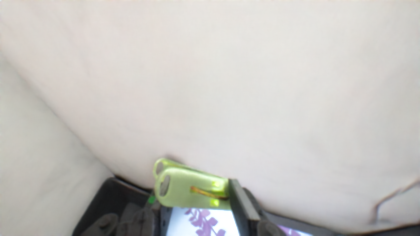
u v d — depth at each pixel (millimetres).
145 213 55
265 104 110
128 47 121
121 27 111
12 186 257
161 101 153
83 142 416
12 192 256
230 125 139
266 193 210
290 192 184
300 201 192
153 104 162
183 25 93
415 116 76
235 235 213
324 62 78
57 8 121
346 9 61
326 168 131
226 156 179
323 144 114
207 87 119
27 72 237
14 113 257
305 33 73
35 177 299
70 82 200
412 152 90
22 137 272
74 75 183
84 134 353
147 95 155
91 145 402
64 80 203
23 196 276
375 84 74
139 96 161
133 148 284
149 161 301
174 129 181
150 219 53
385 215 148
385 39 61
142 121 197
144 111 178
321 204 179
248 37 84
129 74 143
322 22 67
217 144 169
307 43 75
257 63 92
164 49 110
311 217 215
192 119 154
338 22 65
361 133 96
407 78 67
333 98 88
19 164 268
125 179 572
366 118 88
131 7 97
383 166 107
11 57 224
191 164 234
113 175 597
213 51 97
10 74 246
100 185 519
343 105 89
